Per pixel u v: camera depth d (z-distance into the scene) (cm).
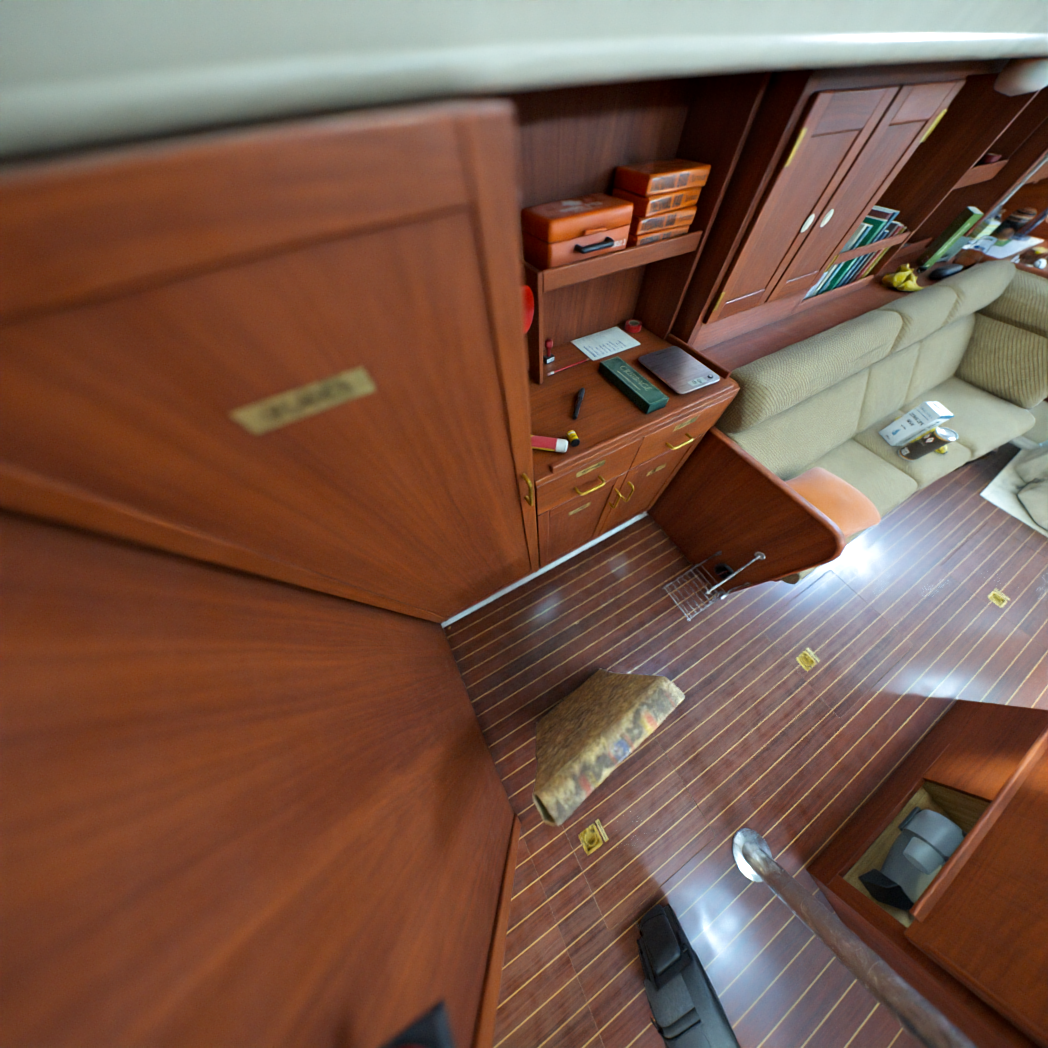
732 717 101.9
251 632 37.3
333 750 40.3
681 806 90.6
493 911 55.5
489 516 63.3
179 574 32.1
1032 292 106.6
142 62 15.2
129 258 15.0
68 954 15.7
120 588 26.4
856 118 49.4
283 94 18.1
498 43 20.5
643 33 23.4
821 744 96.7
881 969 49.5
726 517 100.4
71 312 15.7
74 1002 15.2
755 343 90.2
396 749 53.5
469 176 19.3
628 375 72.3
